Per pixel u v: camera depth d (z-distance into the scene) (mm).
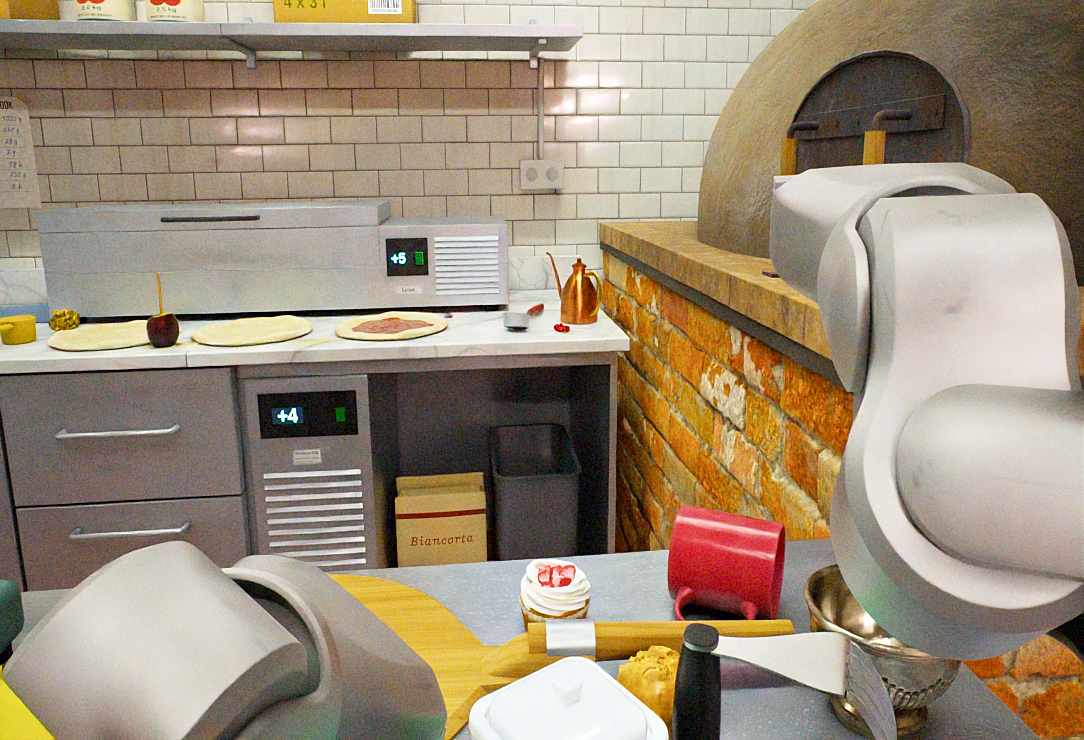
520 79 2484
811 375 1059
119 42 2167
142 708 141
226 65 2377
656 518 1956
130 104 2367
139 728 140
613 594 741
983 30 1244
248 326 2005
